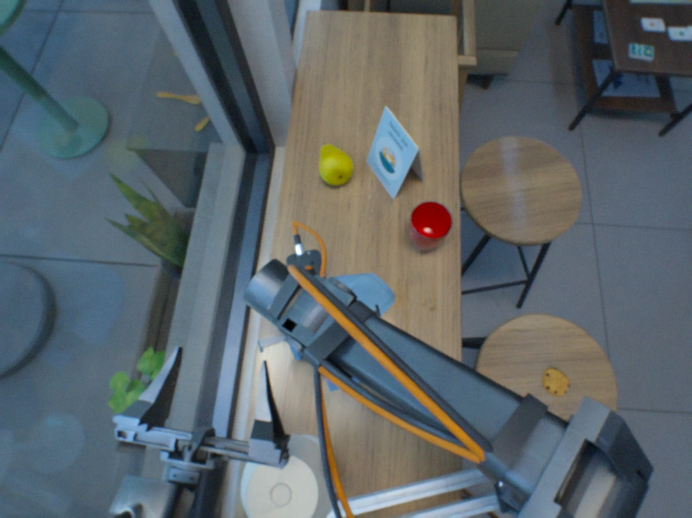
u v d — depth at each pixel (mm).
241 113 838
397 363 240
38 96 1758
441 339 697
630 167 1912
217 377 812
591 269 1755
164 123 1390
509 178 1087
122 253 1803
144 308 1723
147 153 1406
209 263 921
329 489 315
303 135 830
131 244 1817
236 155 1010
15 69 1623
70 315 1717
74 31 2227
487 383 270
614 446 229
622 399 1584
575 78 2082
